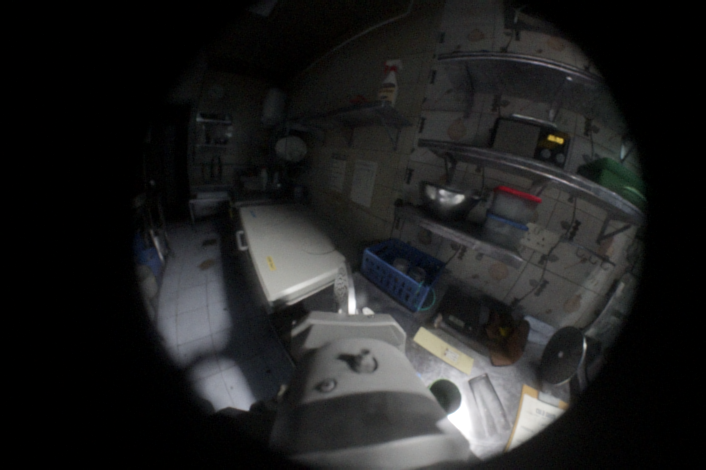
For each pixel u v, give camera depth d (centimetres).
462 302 55.9
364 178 94.0
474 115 51.8
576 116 28.0
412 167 73.4
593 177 21.7
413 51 59.2
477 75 37.9
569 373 15.5
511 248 37.0
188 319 56.2
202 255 118.6
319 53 111.0
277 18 53.8
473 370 30.7
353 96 90.1
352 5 54.7
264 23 54.3
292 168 168.7
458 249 65.6
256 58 105.5
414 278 51.7
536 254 46.0
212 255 126.6
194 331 52.7
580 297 34.0
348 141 95.3
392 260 77.4
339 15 64.6
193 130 116.5
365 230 101.3
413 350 36.0
